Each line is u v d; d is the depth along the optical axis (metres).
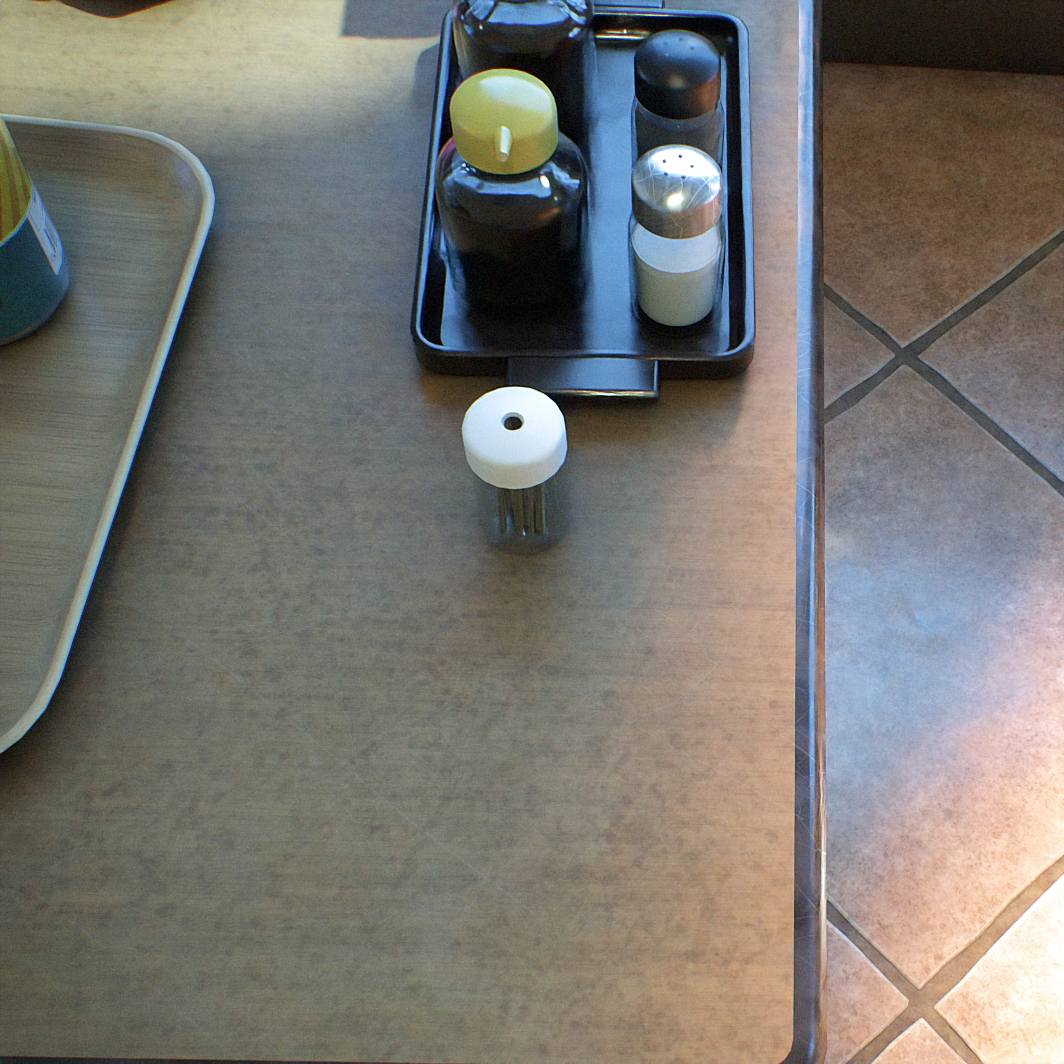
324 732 0.578
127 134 0.681
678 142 0.659
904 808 1.361
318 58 0.735
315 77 0.729
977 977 1.297
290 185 0.698
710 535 0.630
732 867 0.566
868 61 1.775
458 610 0.606
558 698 0.592
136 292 0.659
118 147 0.685
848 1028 1.269
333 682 0.588
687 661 0.603
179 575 0.604
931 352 1.595
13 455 0.618
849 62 1.776
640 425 0.653
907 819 1.357
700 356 0.650
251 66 0.729
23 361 0.639
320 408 0.644
